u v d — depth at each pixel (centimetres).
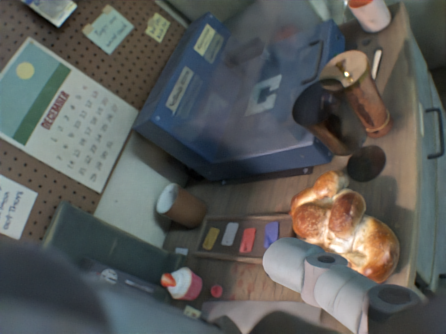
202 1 88.3
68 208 61.4
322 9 95.7
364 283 11.0
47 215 63.0
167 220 85.9
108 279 56.4
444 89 140.0
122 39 79.9
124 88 79.1
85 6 73.0
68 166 67.2
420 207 43.2
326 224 44.1
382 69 58.3
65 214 60.8
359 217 41.6
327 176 48.3
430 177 54.5
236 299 56.2
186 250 73.9
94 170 71.4
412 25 133.7
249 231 62.0
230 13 89.7
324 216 44.5
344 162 54.7
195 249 70.6
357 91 43.7
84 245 62.6
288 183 62.3
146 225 81.4
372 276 36.5
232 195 72.9
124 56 79.9
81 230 62.6
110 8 77.9
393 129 50.1
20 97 60.9
